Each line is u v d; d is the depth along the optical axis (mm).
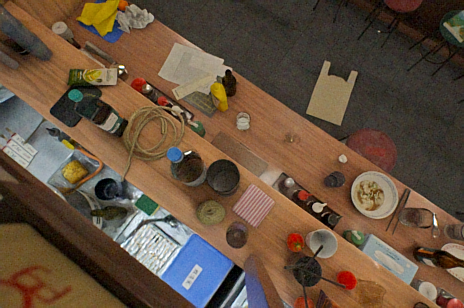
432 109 2184
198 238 991
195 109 1266
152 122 1005
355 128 2133
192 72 1308
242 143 1150
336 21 2356
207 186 955
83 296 105
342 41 2311
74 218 148
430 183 2044
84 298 105
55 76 1040
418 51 2304
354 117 2154
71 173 1159
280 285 886
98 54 1312
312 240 913
